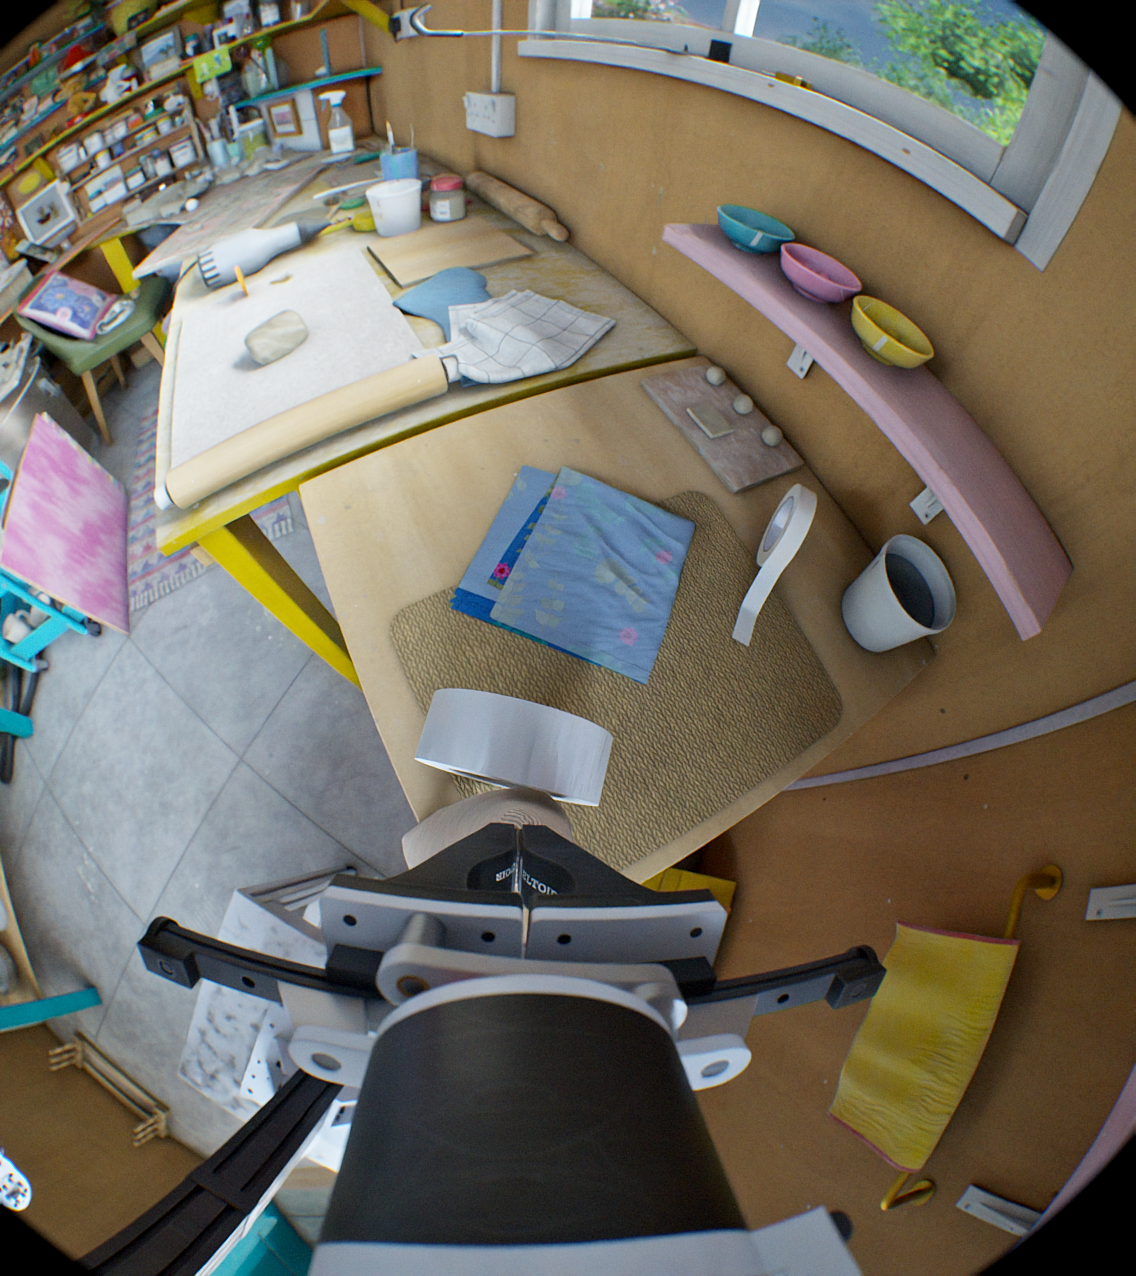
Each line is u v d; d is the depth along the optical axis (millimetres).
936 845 352
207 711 1059
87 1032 624
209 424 439
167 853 909
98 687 1054
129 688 1062
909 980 243
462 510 412
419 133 828
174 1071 650
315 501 413
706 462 446
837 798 578
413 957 67
